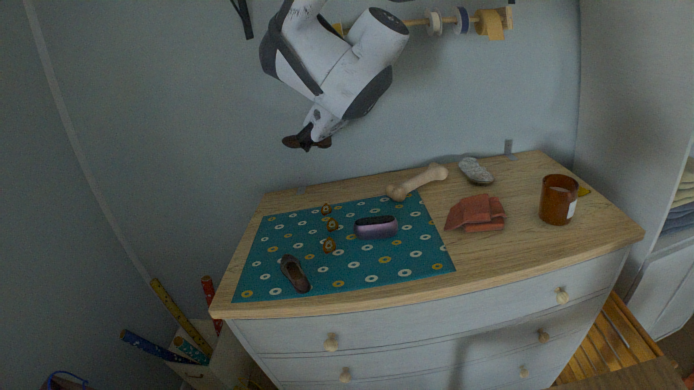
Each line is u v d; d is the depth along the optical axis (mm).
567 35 625
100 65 669
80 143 795
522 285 451
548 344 568
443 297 437
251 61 701
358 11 641
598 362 557
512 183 651
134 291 981
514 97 732
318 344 524
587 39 584
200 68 703
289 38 321
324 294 466
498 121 769
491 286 428
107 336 772
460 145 809
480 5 615
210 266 1048
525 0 593
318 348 532
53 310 585
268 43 329
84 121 756
